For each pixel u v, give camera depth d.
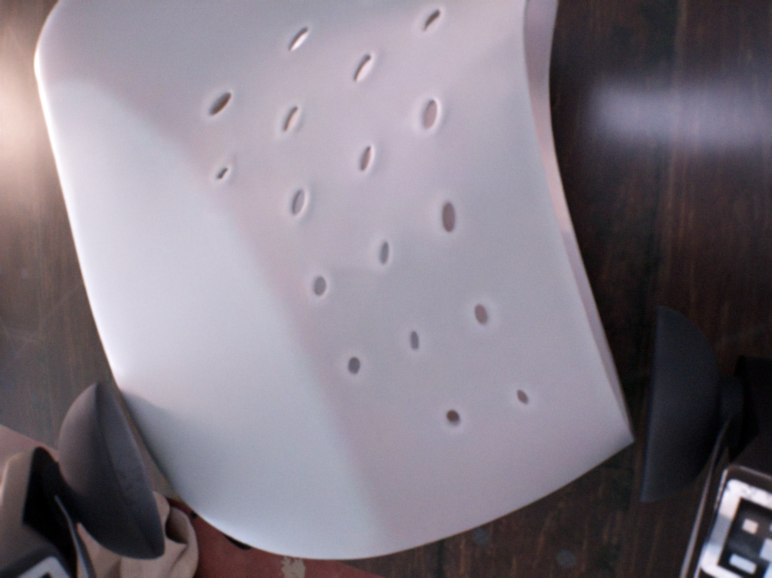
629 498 0.136
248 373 0.094
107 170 0.098
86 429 0.096
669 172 0.123
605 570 0.141
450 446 0.092
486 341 0.084
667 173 0.124
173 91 0.093
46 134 0.224
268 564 1.207
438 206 0.080
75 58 0.098
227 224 0.091
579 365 0.085
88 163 0.100
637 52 0.123
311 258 0.087
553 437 0.092
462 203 0.079
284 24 0.090
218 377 0.096
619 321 0.133
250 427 0.097
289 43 0.089
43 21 0.218
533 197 0.077
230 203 0.090
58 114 0.101
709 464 0.127
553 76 0.132
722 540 0.076
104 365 0.224
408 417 0.090
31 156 0.231
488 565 0.157
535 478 0.098
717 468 0.126
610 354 0.122
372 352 0.087
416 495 0.098
